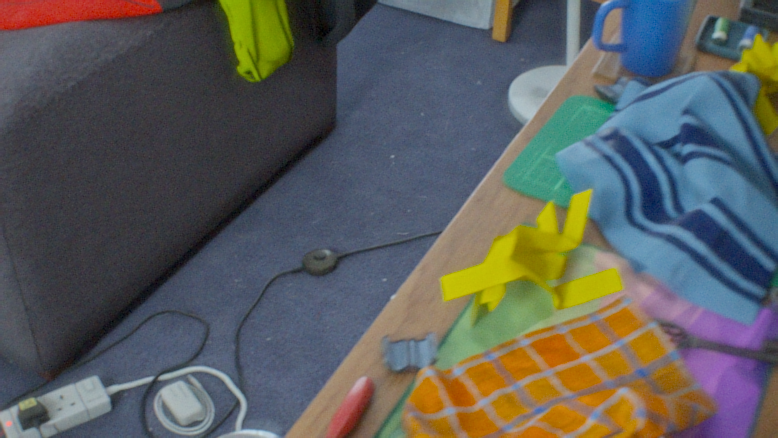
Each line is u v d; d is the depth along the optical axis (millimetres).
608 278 796
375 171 2099
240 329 1746
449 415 699
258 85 1852
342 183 2066
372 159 2131
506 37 2520
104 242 1610
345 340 1733
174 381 1650
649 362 750
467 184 2073
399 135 2200
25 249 1452
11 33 1451
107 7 1496
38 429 1503
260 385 1650
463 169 2112
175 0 1550
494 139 2197
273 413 1605
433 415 697
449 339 770
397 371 739
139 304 1785
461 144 2180
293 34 1898
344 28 1893
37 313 1528
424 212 2001
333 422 692
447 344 766
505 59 2458
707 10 1199
